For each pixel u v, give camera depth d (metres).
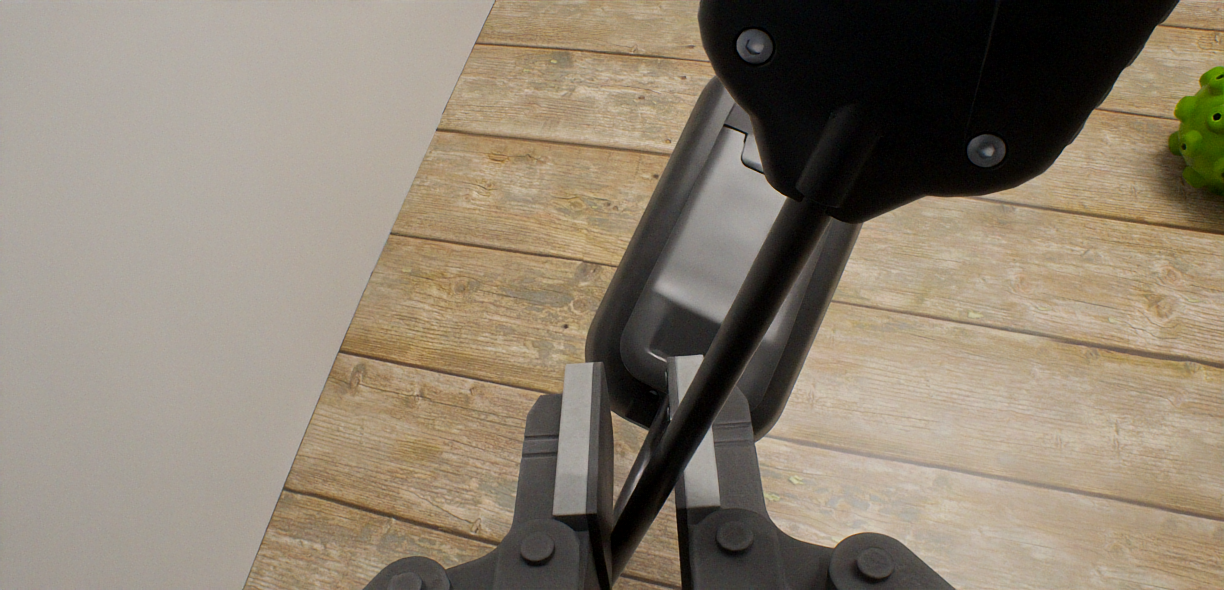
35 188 0.247
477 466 0.406
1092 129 0.447
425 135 0.507
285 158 0.375
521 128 0.508
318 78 0.388
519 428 0.413
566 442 0.129
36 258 0.252
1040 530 0.349
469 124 0.517
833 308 0.418
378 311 0.459
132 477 0.309
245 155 0.346
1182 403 0.365
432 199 0.492
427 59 0.492
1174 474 0.351
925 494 0.366
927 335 0.403
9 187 0.238
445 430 0.418
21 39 0.233
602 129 0.498
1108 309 0.394
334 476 0.415
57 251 0.259
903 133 0.070
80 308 0.273
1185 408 0.364
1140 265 0.402
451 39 0.517
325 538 0.399
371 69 0.433
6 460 0.251
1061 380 0.381
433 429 0.419
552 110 0.512
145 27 0.279
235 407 0.368
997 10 0.061
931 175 0.072
